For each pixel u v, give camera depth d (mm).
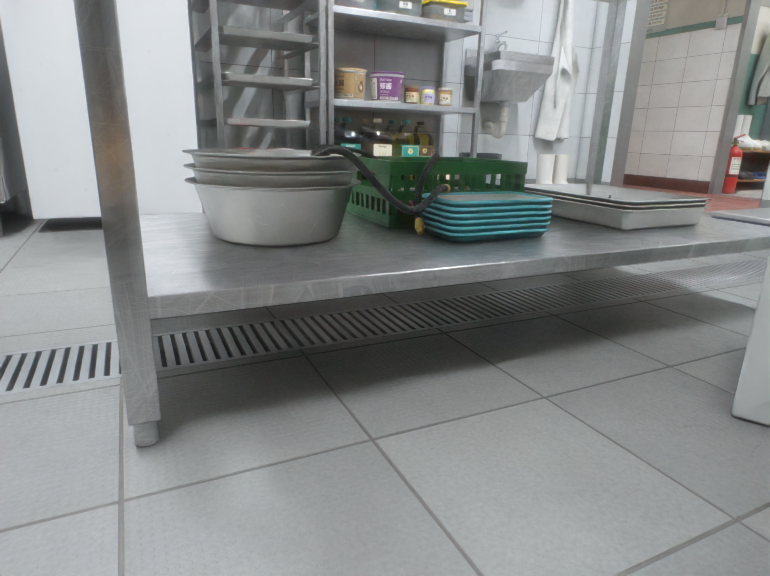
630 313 1239
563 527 546
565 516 562
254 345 989
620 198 1475
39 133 1864
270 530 530
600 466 651
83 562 484
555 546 520
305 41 2234
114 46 532
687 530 547
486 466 644
